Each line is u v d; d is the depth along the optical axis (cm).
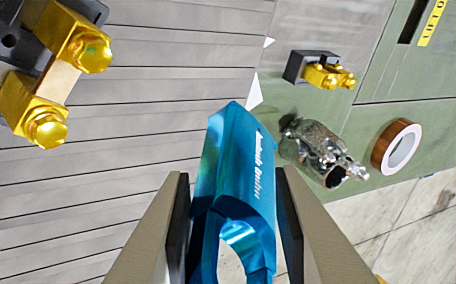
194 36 28.6
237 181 11.6
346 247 7.5
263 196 12.2
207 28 29.1
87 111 26.7
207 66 30.7
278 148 64.1
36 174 26.9
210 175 11.6
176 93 30.2
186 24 28.0
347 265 7.0
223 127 12.9
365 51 64.8
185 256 9.7
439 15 72.1
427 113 87.7
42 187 27.5
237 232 11.4
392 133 79.4
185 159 33.8
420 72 77.9
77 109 26.3
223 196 10.9
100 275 34.7
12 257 28.8
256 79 54.0
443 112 92.0
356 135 75.5
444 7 71.9
